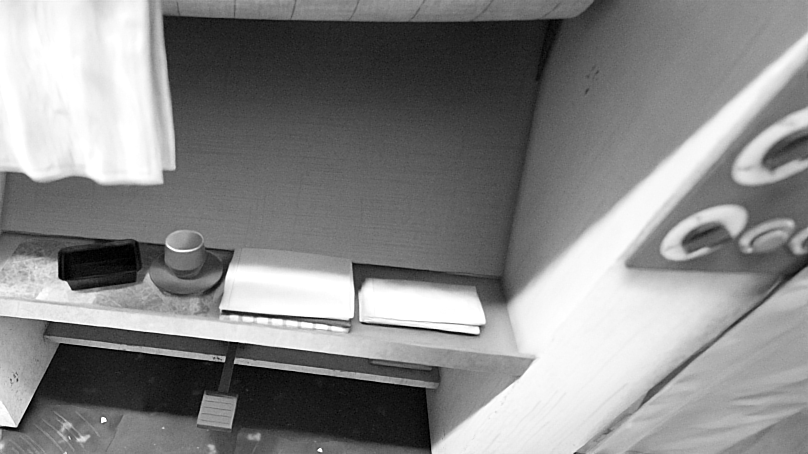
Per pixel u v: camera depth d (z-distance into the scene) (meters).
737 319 0.677
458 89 0.969
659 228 0.599
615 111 0.709
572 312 0.721
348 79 0.994
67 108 0.540
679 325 0.710
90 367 1.468
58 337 1.367
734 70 0.535
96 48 0.490
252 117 1.020
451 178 0.975
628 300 0.691
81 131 0.556
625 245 0.635
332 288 0.905
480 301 0.941
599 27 0.793
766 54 0.505
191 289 0.946
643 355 0.761
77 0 0.460
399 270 1.001
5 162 0.617
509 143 0.960
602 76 0.757
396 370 1.270
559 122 0.853
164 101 0.545
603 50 0.769
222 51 1.023
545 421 0.917
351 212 1.001
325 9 0.826
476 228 0.972
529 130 0.956
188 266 0.930
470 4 0.788
